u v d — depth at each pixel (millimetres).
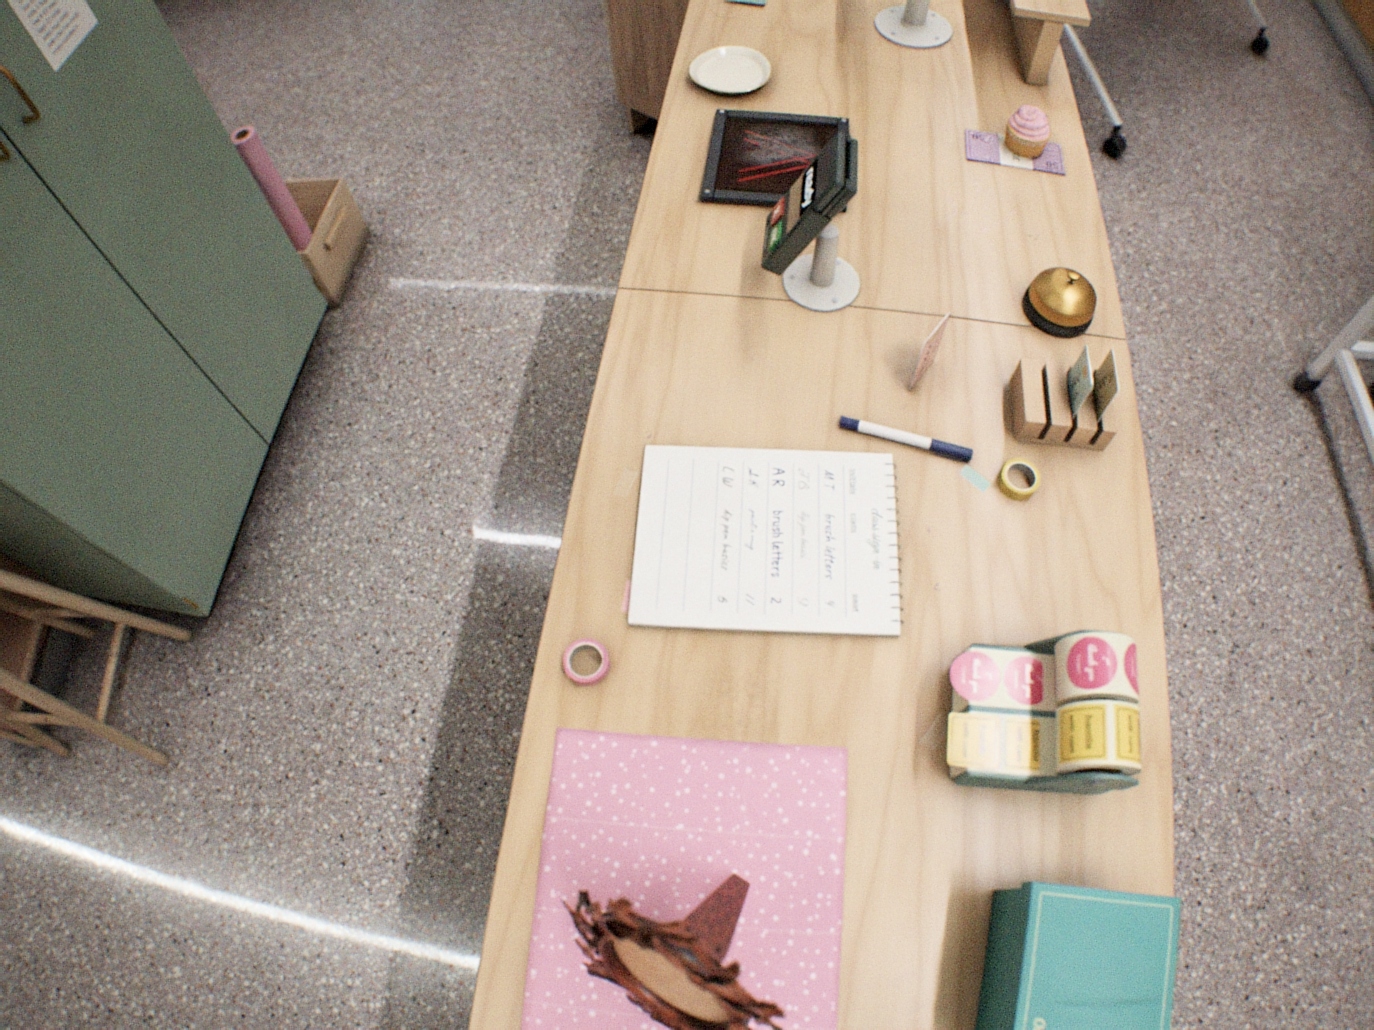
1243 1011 1316
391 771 1621
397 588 1795
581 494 829
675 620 759
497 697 1680
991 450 829
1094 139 2336
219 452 1685
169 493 1531
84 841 1563
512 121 2463
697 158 1034
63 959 1449
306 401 2031
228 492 1733
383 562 1824
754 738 718
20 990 1415
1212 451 1844
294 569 1827
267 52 2791
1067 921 539
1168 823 660
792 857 672
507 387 2010
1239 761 1529
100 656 1753
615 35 2093
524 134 2429
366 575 1812
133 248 1331
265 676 1718
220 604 1798
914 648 745
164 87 1318
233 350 1689
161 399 1475
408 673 1710
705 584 773
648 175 1024
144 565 1473
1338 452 1826
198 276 1531
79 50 1096
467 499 1882
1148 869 645
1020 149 1004
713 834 684
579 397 1986
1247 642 1637
